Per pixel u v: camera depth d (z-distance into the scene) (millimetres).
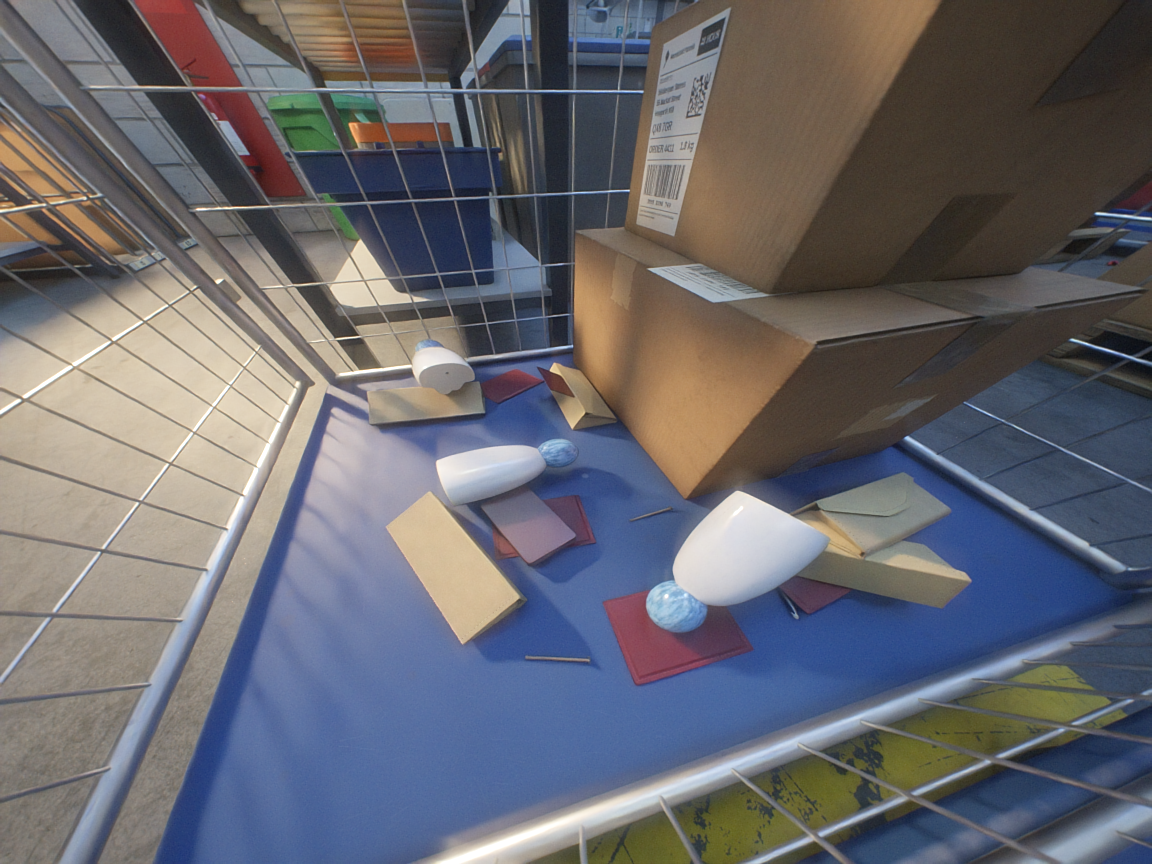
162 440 698
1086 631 259
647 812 193
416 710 241
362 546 341
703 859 281
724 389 256
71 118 1624
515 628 281
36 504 575
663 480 401
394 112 1921
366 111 1653
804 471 409
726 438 274
